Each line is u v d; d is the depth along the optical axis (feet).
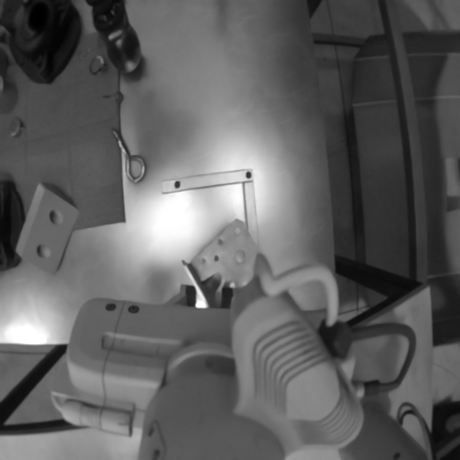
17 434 1.106
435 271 3.949
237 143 1.269
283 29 1.275
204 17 1.230
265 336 0.372
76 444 1.148
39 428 1.177
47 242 1.105
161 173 1.235
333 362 0.426
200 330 0.666
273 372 0.388
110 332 0.613
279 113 1.286
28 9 0.938
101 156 1.186
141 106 1.213
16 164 1.128
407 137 1.697
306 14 1.286
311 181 1.314
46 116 1.142
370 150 3.730
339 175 4.281
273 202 1.296
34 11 0.923
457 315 3.667
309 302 1.332
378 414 1.206
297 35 1.284
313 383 0.397
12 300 1.157
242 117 1.267
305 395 0.403
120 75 1.195
